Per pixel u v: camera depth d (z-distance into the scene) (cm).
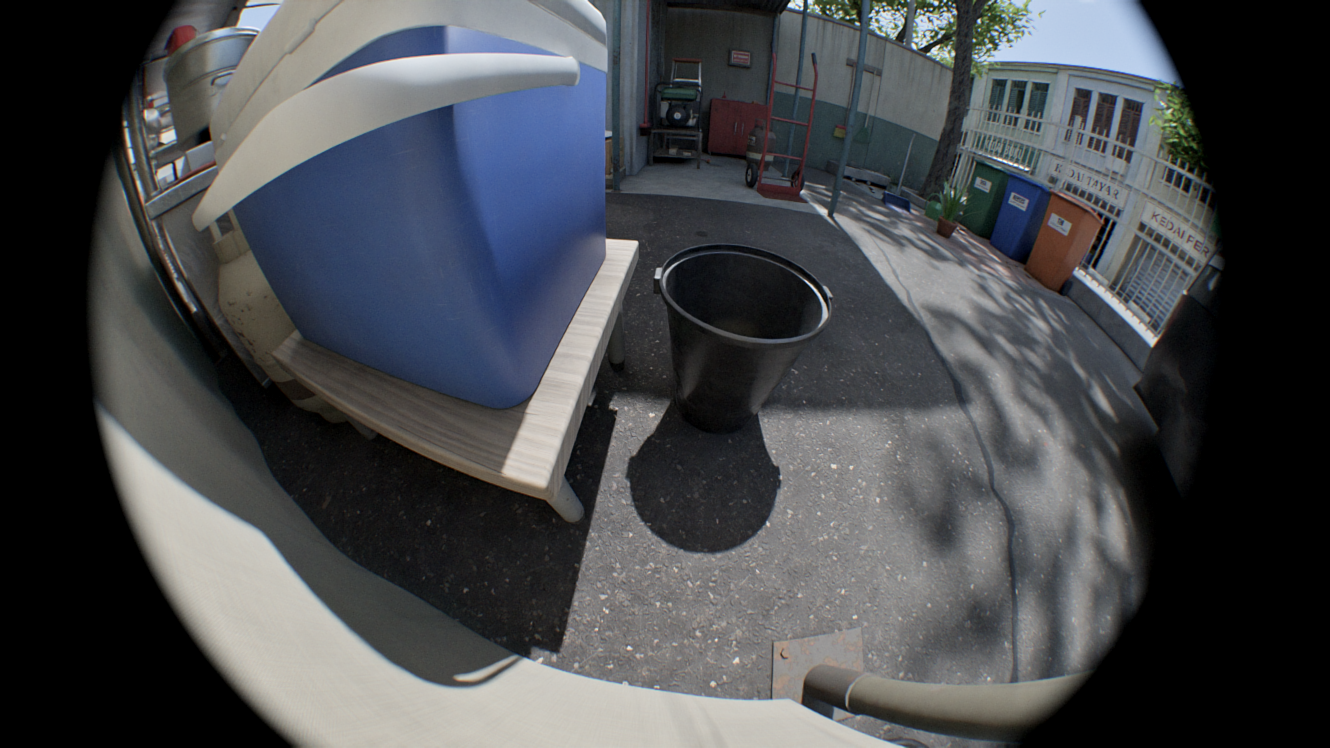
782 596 29.3
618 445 52.2
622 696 15.1
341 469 36.0
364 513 31.1
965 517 31.4
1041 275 138.8
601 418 56.9
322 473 33.4
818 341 77.1
